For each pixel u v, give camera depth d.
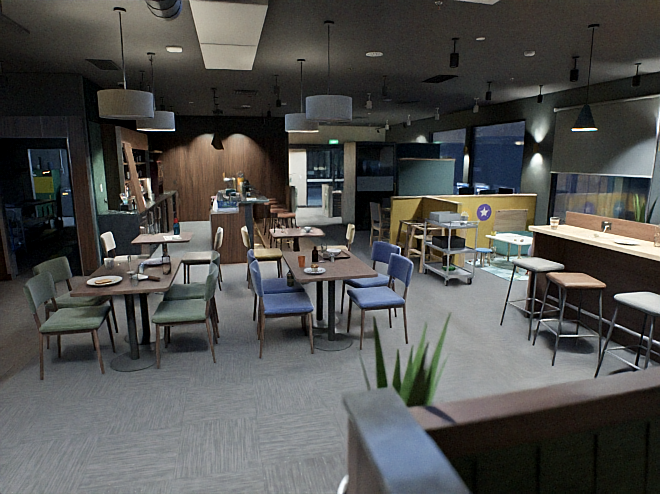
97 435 2.613
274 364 3.577
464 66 5.487
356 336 4.150
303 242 8.916
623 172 6.115
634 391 1.177
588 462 1.156
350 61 5.258
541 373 3.394
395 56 4.992
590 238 3.716
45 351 3.776
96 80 6.299
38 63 5.107
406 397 1.336
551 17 3.531
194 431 2.672
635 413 1.196
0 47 4.327
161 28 3.869
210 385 3.233
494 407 1.112
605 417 1.168
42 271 3.760
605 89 6.350
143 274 3.682
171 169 11.584
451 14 3.516
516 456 1.102
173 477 2.270
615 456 1.178
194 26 3.829
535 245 4.434
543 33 3.990
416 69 5.704
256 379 3.328
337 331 4.273
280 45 4.511
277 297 3.886
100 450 2.474
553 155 7.481
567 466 1.139
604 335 4.072
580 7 3.274
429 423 1.047
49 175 12.672
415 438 0.885
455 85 6.896
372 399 1.034
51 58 4.880
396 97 8.276
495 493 1.086
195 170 11.737
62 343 3.950
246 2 3.152
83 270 6.277
